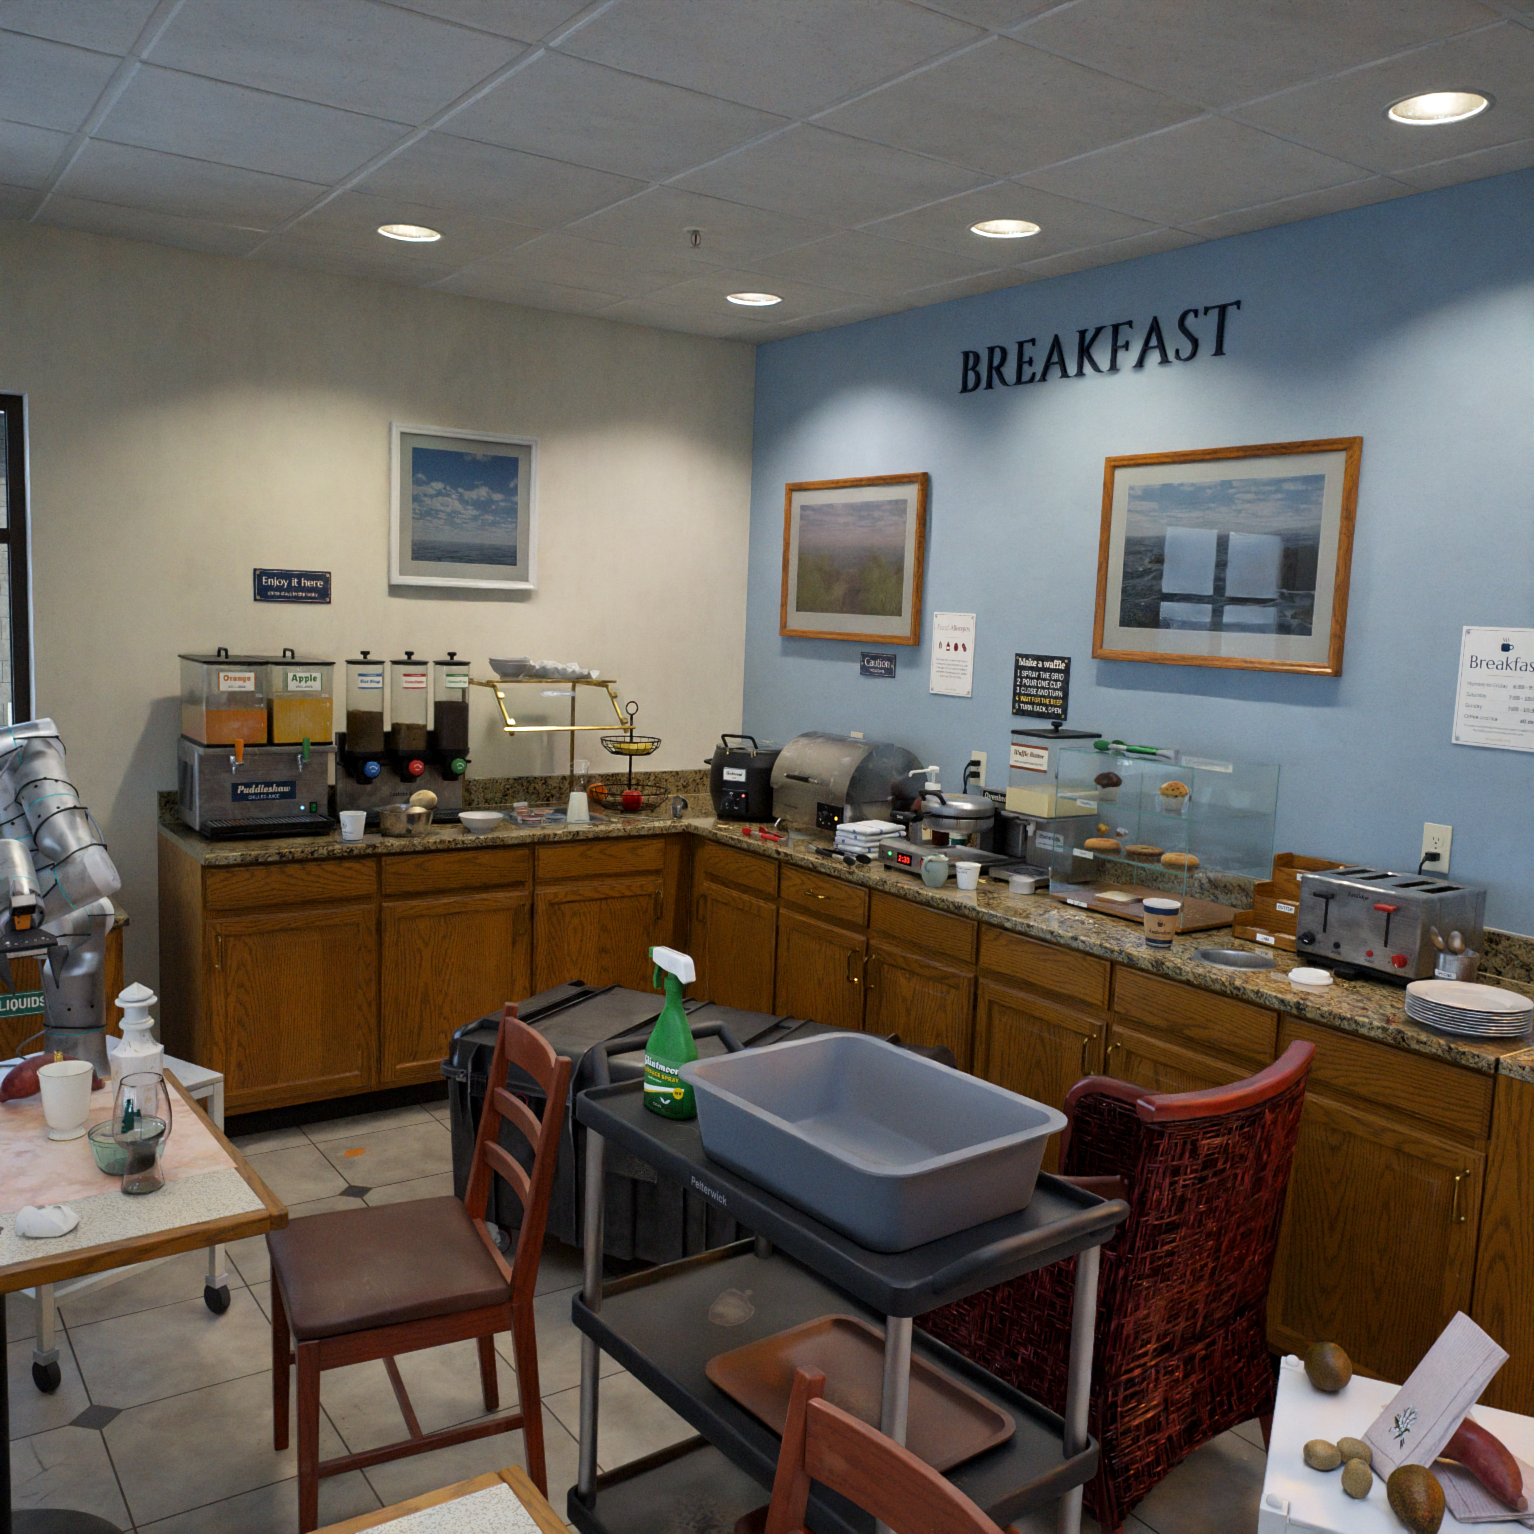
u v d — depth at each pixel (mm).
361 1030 4381
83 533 4325
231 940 4124
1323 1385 2234
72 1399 2890
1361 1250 2865
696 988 5033
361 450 4783
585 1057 3371
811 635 5345
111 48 2739
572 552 5284
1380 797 3468
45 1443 2740
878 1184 1781
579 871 4756
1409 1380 2093
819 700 5373
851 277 4400
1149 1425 2500
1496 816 3231
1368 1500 1988
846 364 5160
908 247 4008
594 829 4749
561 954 4756
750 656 5754
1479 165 3103
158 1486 2624
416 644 4979
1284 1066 2559
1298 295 3606
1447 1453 2009
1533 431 3131
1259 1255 2696
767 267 4314
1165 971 3229
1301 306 3600
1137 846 3773
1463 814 3296
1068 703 4314
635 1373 2171
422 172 3472
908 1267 1780
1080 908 3782
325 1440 2786
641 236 4004
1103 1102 3019
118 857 4498
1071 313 4246
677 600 5573
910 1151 2151
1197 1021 3184
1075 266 4146
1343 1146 2893
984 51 2583
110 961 4007
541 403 5138
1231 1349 2693
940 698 4800
